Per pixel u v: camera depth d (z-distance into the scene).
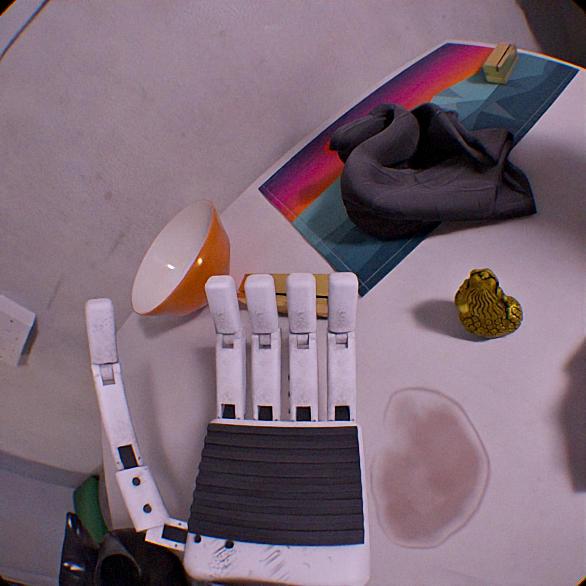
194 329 0.328
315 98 0.381
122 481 0.099
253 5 0.253
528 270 0.149
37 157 0.264
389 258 0.218
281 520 0.093
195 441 0.248
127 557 0.134
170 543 0.088
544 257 0.144
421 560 0.107
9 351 0.373
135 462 0.111
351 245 0.246
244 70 0.319
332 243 0.260
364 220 0.231
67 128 0.265
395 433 0.159
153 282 0.349
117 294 0.460
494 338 0.148
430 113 0.187
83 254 0.388
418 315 0.186
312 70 0.349
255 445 0.122
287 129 0.401
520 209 0.157
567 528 0.065
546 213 0.152
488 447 0.122
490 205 0.163
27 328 0.371
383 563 0.117
